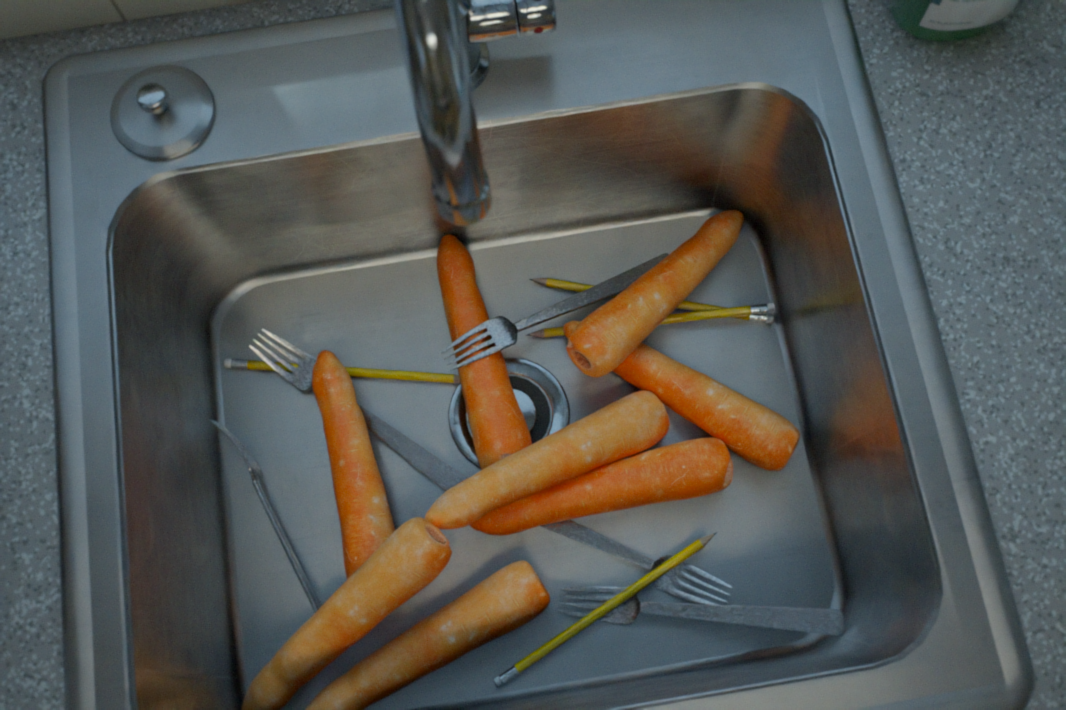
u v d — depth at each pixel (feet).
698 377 2.787
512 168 2.687
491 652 2.711
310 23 2.566
